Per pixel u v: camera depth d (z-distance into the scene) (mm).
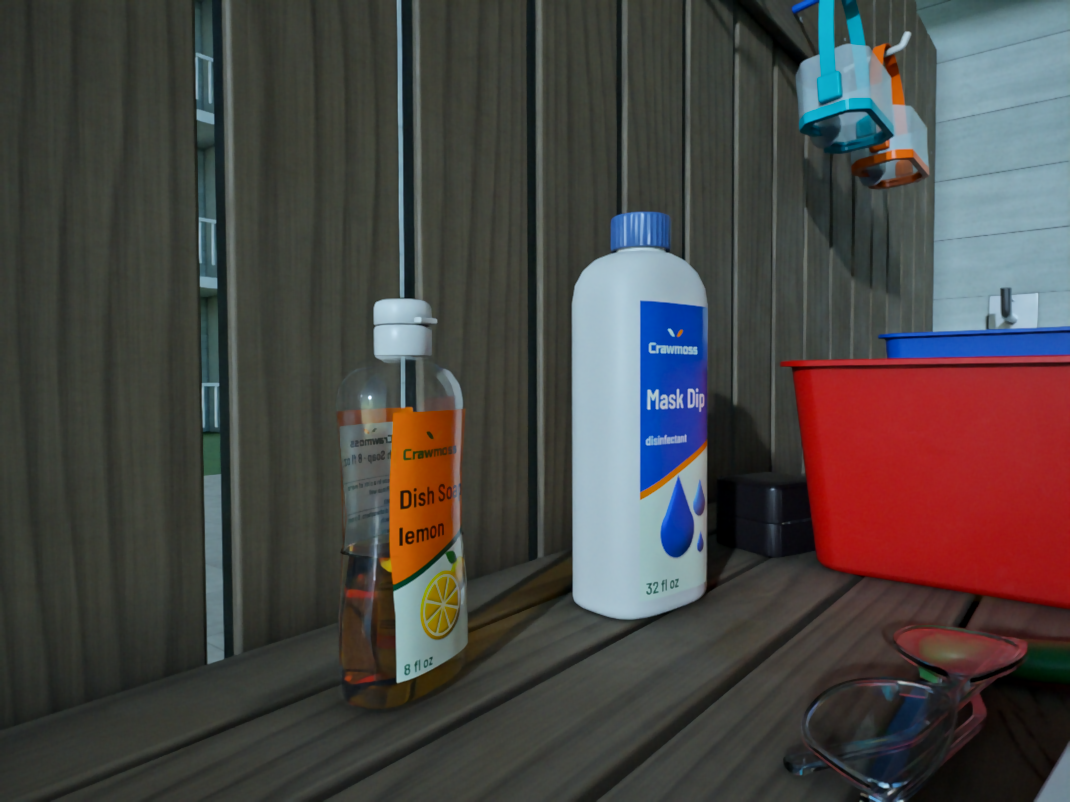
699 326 418
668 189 700
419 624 290
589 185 593
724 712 286
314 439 390
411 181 451
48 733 271
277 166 370
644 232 407
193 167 336
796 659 340
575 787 234
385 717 283
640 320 387
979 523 430
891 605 421
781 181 942
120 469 314
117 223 311
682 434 408
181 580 335
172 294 330
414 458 288
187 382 336
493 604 425
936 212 1787
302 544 386
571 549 562
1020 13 1665
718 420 801
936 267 1791
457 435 313
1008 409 413
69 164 296
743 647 356
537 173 545
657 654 347
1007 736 266
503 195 509
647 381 390
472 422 488
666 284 397
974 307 1741
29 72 284
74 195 298
